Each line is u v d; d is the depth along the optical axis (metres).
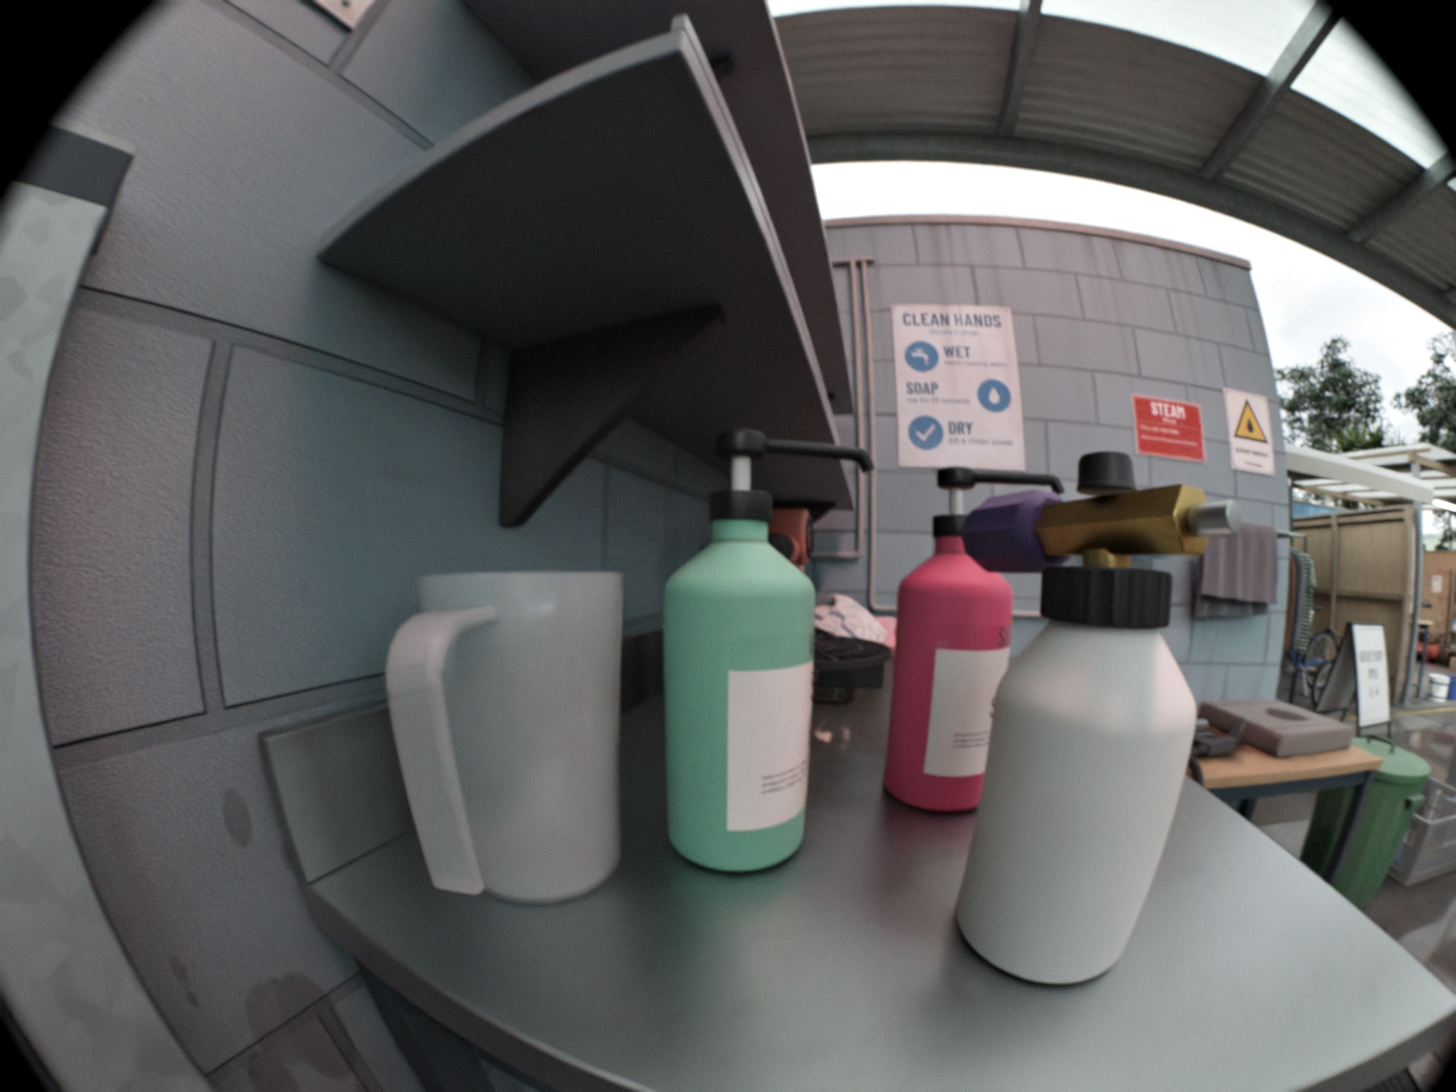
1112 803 0.127
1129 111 0.861
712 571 0.235
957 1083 0.102
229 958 0.119
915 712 0.309
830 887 0.228
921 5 0.735
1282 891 0.131
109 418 0.081
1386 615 2.147
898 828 0.287
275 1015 0.131
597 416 0.318
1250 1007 0.082
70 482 0.068
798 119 0.345
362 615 0.237
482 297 0.248
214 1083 0.076
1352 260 0.670
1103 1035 0.103
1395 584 2.016
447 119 0.204
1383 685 1.397
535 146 0.132
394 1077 0.191
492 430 0.336
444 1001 0.134
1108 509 0.147
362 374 0.215
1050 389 1.258
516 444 0.342
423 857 0.222
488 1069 0.282
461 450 0.307
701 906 0.213
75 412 0.064
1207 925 0.136
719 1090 0.109
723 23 0.221
